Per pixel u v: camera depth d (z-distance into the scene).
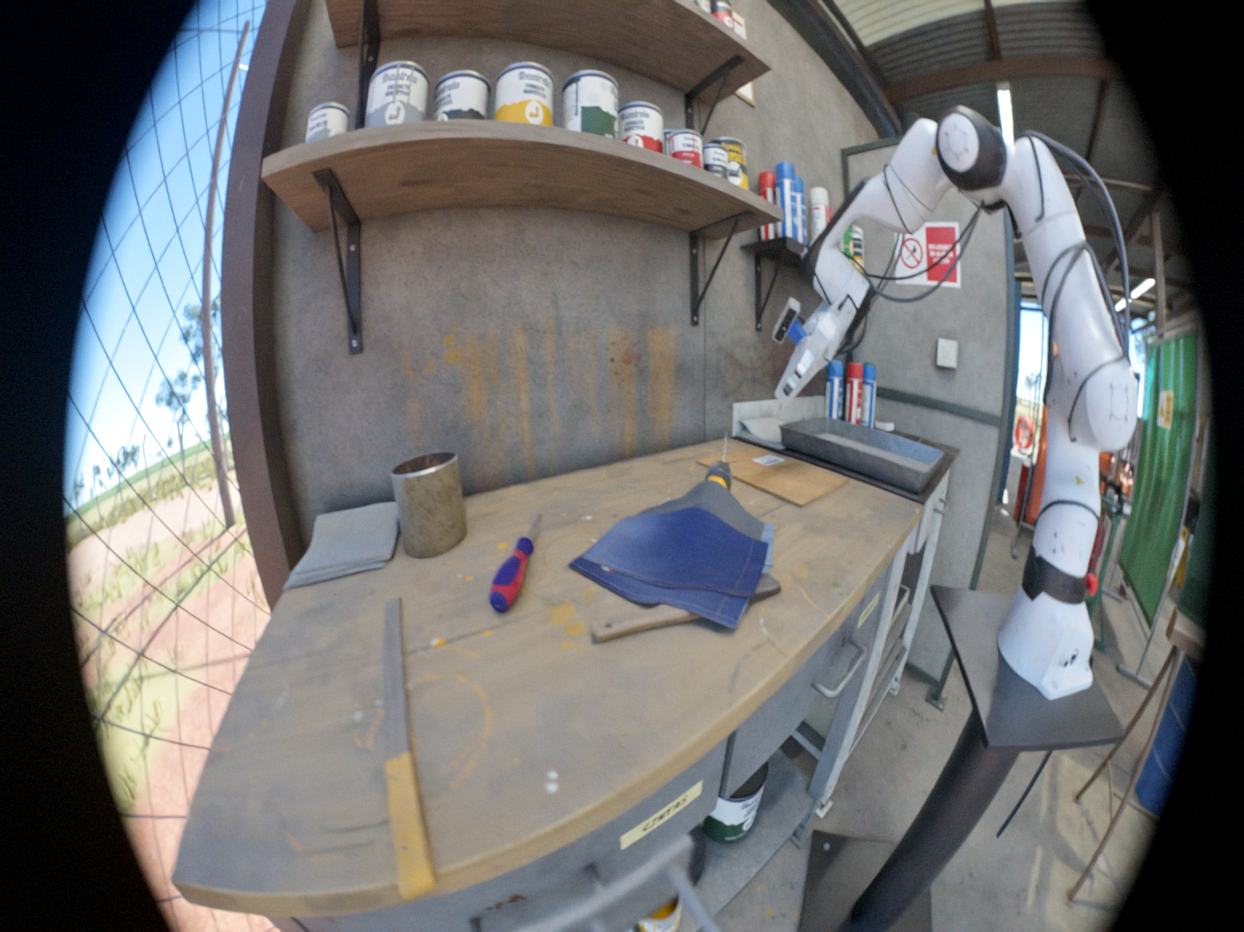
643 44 0.532
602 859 0.249
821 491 0.602
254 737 0.136
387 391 0.524
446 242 0.527
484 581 0.391
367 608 0.322
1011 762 0.266
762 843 0.672
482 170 0.419
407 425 0.559
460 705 0.234
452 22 0.364
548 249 0.639
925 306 1.001
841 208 0.525
